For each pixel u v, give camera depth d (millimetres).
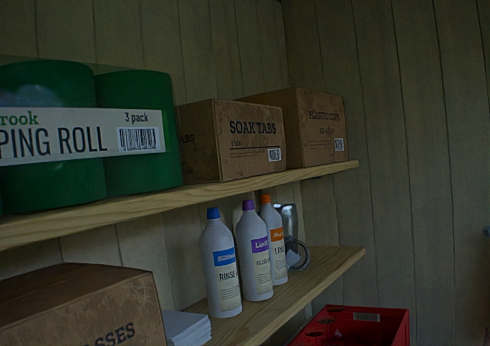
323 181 1584
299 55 1551
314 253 1457
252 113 875
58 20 723
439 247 1400
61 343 450
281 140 996
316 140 1153
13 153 445
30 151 464
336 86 1498
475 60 1244
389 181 1456
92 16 794
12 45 641
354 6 1412
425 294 1449
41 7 687
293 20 1539
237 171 815
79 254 767
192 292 1058
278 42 1523
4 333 388
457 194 1343
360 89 1455
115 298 531
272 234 1114
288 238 1284
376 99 1432
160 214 969
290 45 1562
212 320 921
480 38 1223
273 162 954
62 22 731
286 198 1535
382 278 1523
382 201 1480
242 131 835
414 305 1476
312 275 1194
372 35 1400
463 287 1376
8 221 420
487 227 1300
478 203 1312
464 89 1278
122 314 539
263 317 911
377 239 1511
